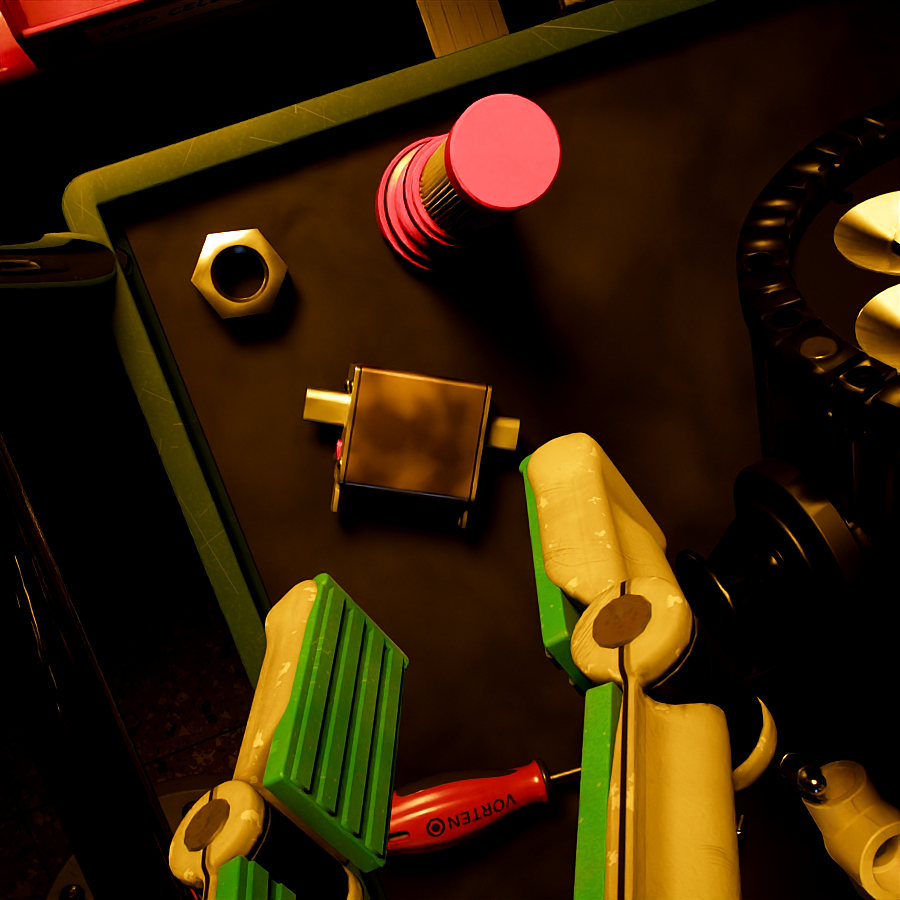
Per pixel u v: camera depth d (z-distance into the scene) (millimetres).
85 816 253
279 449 399
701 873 102
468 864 428
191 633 1177
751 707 125
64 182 1110
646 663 116
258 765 149
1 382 1117
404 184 356
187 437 379
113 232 380
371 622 182
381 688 176
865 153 303
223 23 375
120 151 1116
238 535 401
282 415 398
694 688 119
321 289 396
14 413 1123
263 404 397
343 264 397
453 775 408
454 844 404
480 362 409
